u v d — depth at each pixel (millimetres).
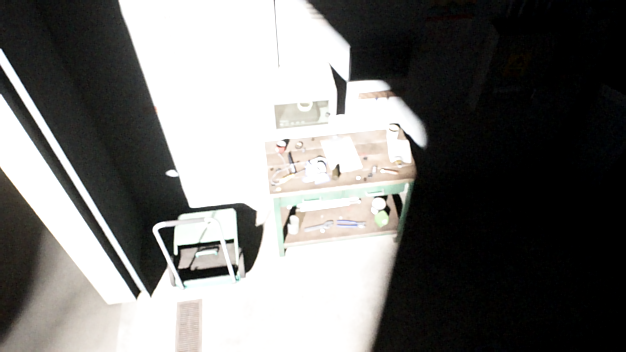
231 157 3598
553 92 3588
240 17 2726
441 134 3760
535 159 4203
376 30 2932
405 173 3313
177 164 3567
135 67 2873
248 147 3543
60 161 2501
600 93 3767
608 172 4052
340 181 3263
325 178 3275
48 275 3739
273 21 2732
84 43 2703
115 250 3190
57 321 3503
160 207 3923
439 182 4248
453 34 3039
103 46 2735
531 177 4408
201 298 3625
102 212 2808
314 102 3154
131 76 2917
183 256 3649
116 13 2596
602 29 3097
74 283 3698
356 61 2994
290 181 3259
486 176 4287
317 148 3458
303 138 3520
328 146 3466
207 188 3830
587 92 3863
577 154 4220
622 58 5577
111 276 3299
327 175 3292
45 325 3483
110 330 3461
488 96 3279
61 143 2356
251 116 3314
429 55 3142
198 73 2975
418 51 3103
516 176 4359
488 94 3264
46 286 3680
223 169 3686
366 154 3424
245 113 3285
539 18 3021
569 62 3324
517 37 2927
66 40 2673
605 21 3051
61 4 2513
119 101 3047
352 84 3232
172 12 2639
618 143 3850
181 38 2769
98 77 2887
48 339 3418
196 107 3179
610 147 3936
